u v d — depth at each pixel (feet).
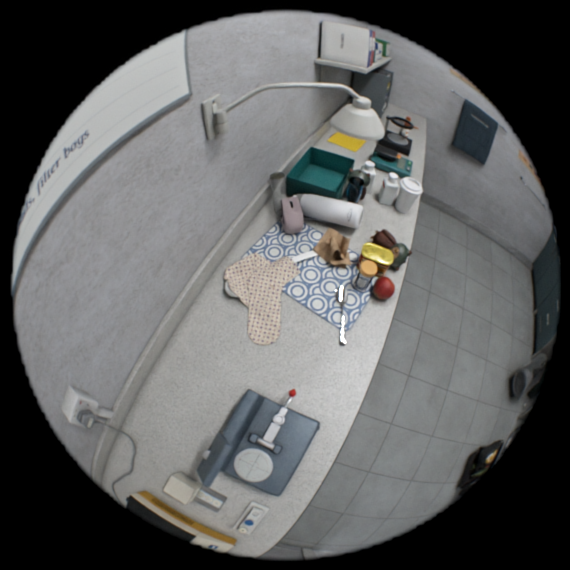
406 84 4.677
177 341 2.406
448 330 5.426
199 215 2.218
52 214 0.857
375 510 3.468
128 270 1.649
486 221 6.650
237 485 1.762
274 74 2.070
